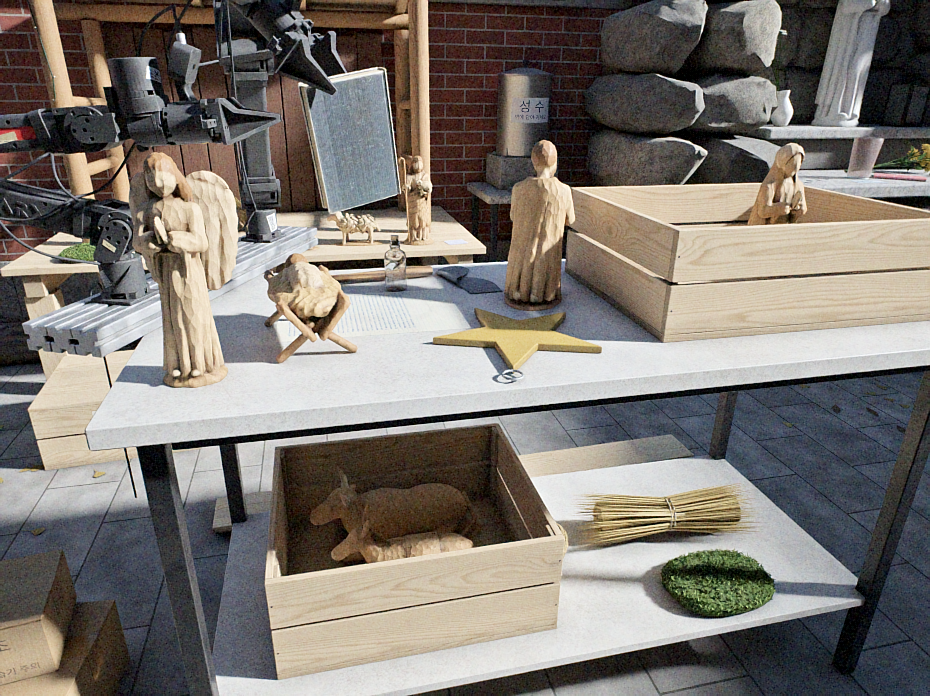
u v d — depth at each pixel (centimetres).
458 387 80.2
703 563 124.7
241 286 118.6
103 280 95.2
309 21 92.0
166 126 88.4
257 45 111.0
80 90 279.3
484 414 85.3
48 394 192.2
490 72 316.0
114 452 195.8
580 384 82.3
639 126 280.3
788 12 315.0
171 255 74.1
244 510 138.5
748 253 92.4
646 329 99.4
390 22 285.7
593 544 130.1
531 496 117.5
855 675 128.1
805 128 302.4
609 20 297.6
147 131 87.6
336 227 281.7
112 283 95.0
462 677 103.5
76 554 158.0
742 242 91.4
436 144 323.2
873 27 302.3
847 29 302.2
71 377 203.4
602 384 83.1
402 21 286.5
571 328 100.2
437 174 329.0
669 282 93.5
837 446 210.0
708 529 133.4
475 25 306.3
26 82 273.7
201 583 149.4
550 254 107.4
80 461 193.7
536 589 108.0
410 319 103.0
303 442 208.4
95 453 194.2
